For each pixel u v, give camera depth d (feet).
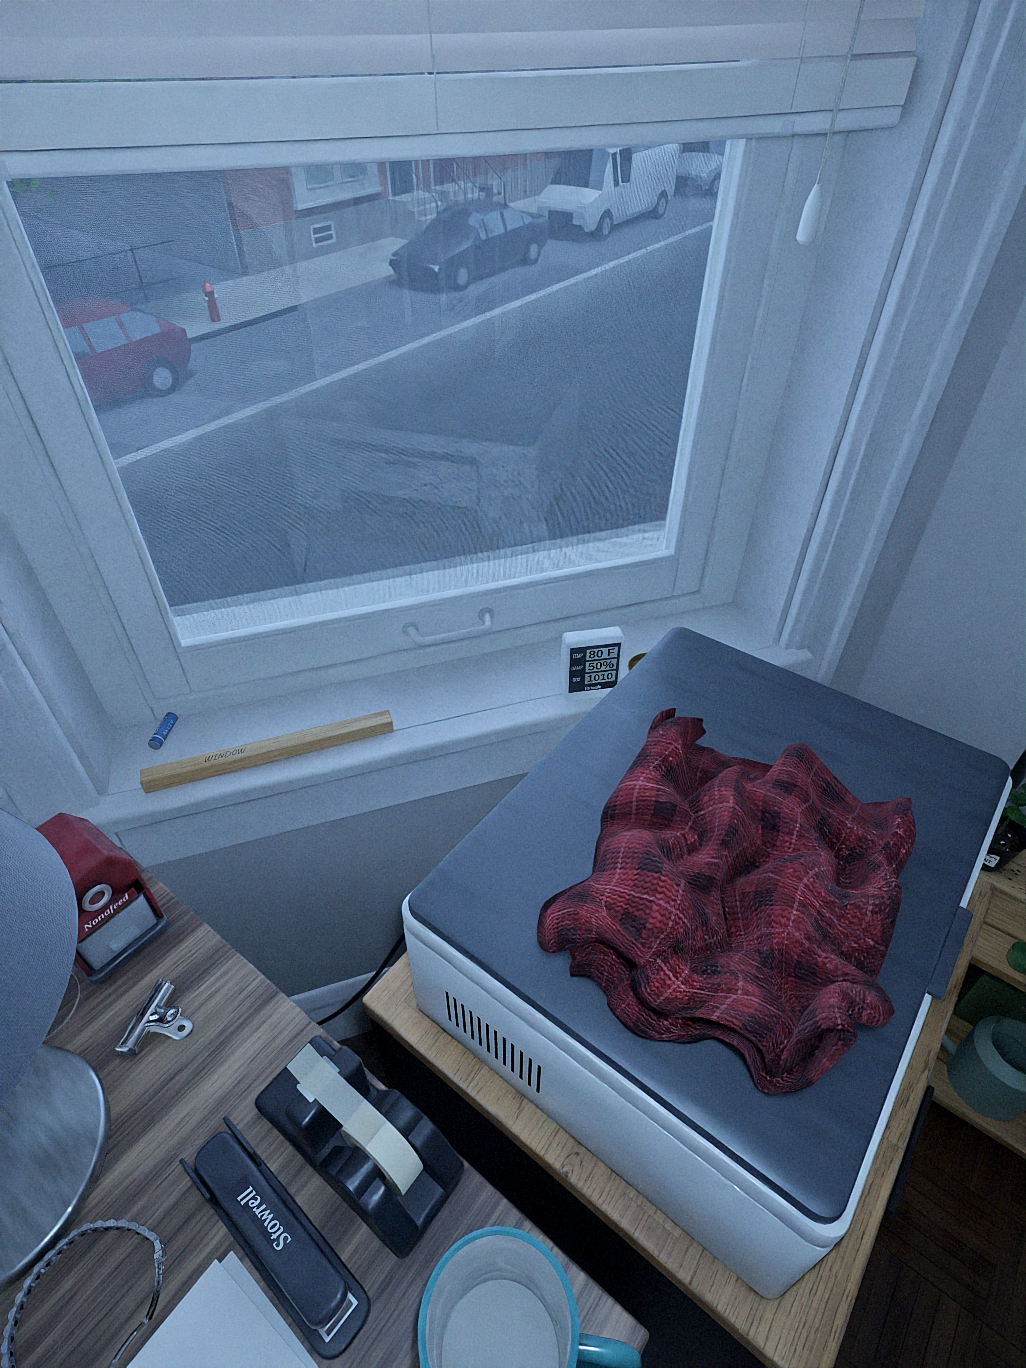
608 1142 1.781
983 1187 3.844
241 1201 1.592
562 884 1.840
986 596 3.184
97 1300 1.582
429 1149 1.635
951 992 2.210
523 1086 1.949
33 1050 1.203
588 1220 1.987
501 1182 2.359
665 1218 1.811
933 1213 3.764
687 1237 1.784
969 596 3.226
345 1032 4.339
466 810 3.470
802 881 1.605
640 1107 1.559
